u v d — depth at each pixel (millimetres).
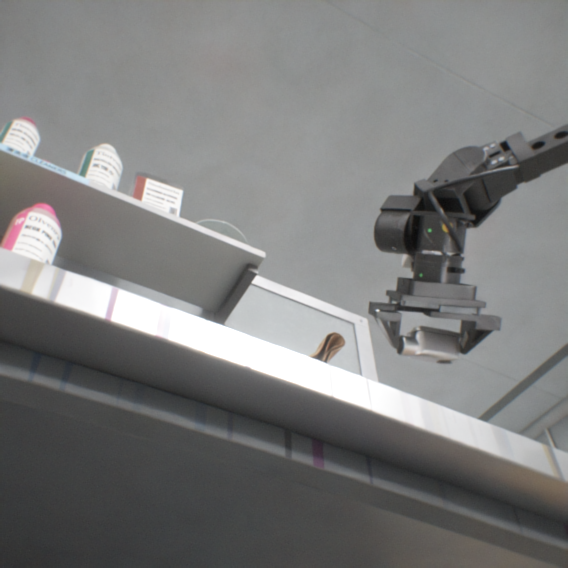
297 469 601
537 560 764
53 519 698
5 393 526
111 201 1404
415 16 2390
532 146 882
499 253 3079
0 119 2619
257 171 2775
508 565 771
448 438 626
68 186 1380
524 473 659
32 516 693
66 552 740
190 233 1460
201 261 1512
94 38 2422
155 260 1508
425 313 847
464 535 674
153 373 560
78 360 548
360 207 2900
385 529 724
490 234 3008
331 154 2729
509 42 2459
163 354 546
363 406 597
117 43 2433
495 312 3318
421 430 616
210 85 2534
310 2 2351
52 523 702
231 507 693
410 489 637
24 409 586
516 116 2643
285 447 596
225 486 669
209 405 587
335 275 3147
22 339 532
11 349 530
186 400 578
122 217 1431
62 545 730
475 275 3162
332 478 610
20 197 1396
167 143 2687
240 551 749
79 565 758
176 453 633
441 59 2489
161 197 1527
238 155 2725
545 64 2515
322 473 605
